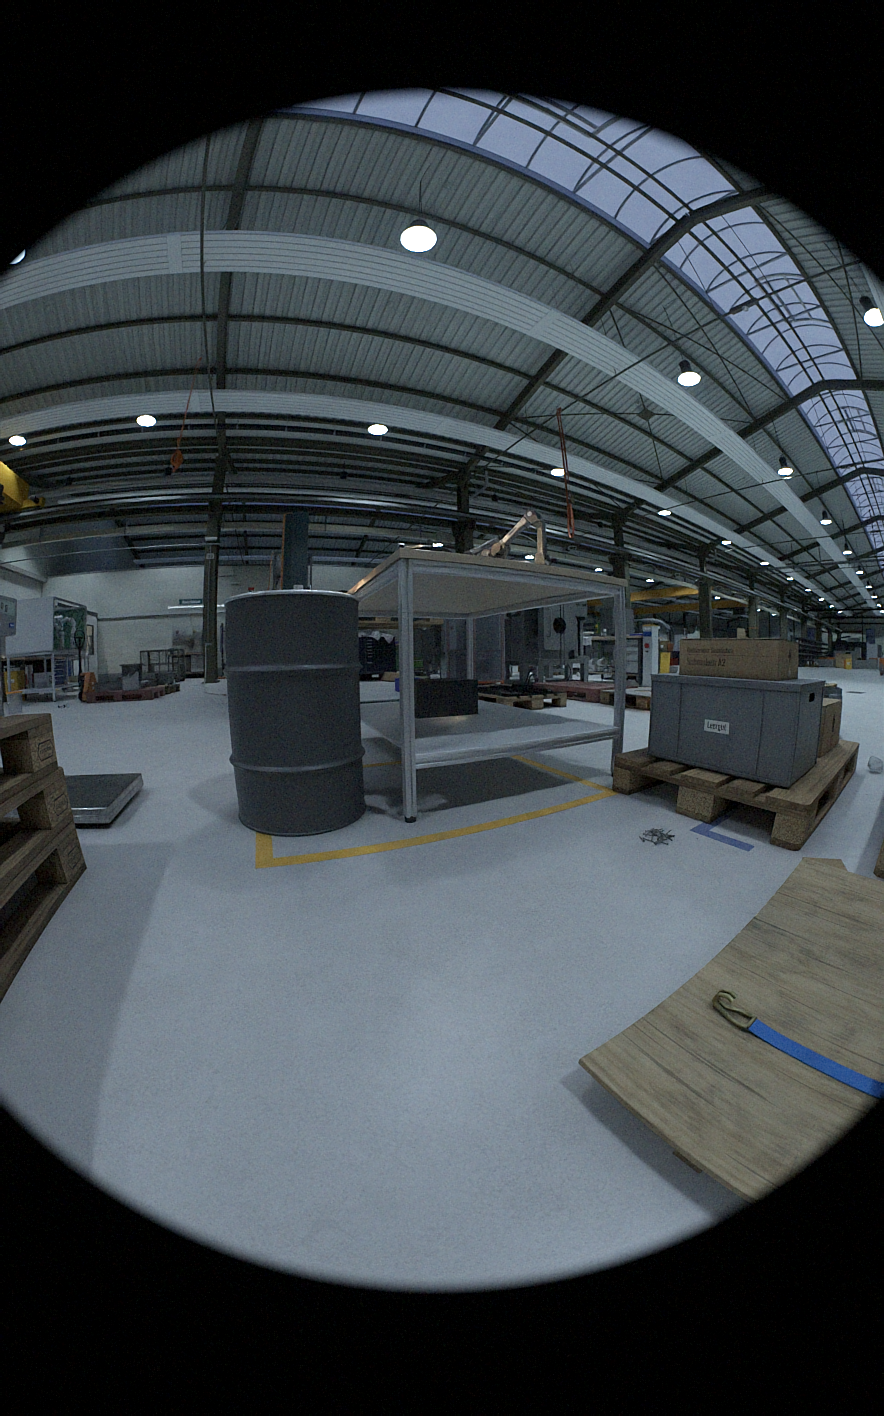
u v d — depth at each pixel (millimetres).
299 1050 388
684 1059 283
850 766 1204
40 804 601
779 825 832
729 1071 239
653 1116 217
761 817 1030
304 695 1106
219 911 702
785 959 384
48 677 5147
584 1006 469
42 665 6157
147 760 1856
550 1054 385
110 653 11037
